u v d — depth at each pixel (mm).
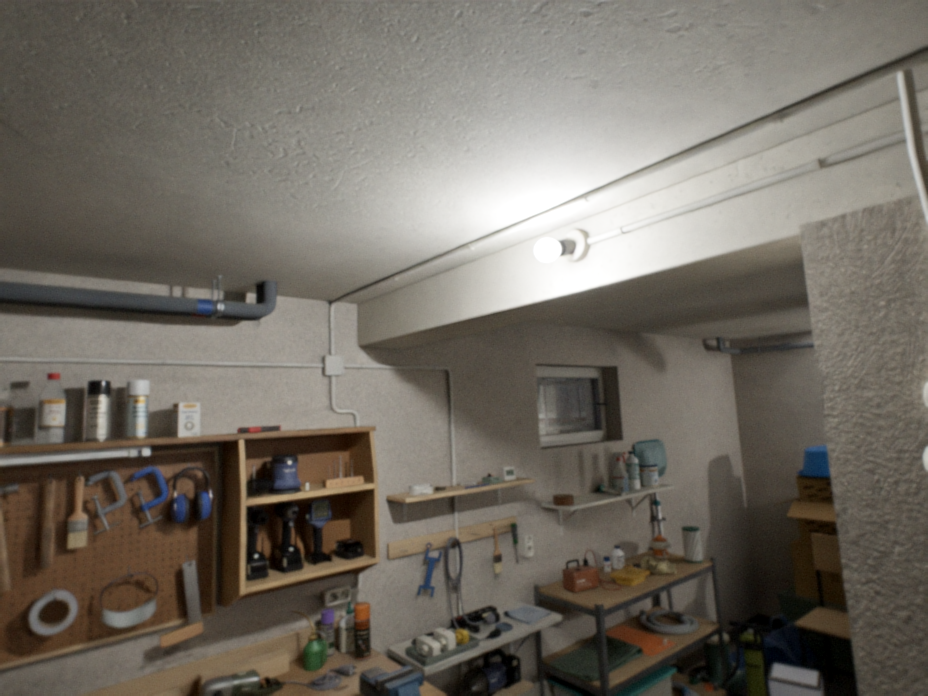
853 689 3444
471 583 2732
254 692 1826
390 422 2558
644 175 1199
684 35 775
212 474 2029
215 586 1986
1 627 1621
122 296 1725
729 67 854
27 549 1679
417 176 1196
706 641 3507
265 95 875
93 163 1077
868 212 929
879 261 914
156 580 1835
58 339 1812
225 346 2139
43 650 1673
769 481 4469
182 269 1838
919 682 850
